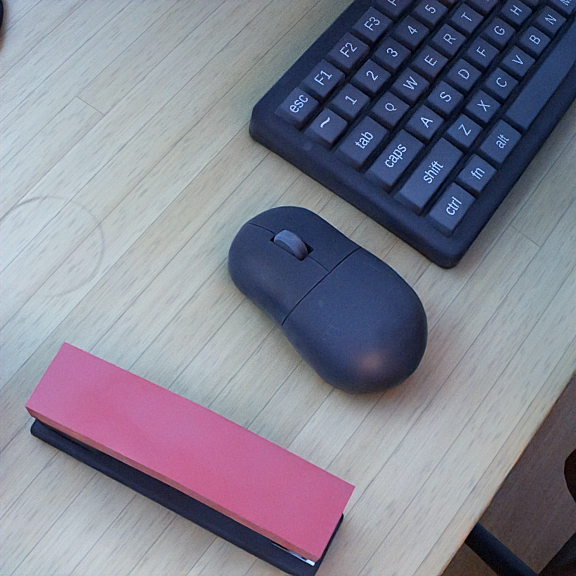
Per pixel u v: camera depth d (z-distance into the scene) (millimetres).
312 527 361
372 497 421
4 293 441
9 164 460
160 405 376
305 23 490
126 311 440
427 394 435
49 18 485
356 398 433
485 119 454
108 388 381
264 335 440
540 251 458
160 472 367
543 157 473
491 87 459
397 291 408
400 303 407
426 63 459
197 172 462
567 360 442
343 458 425
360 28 461
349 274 407
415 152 445
